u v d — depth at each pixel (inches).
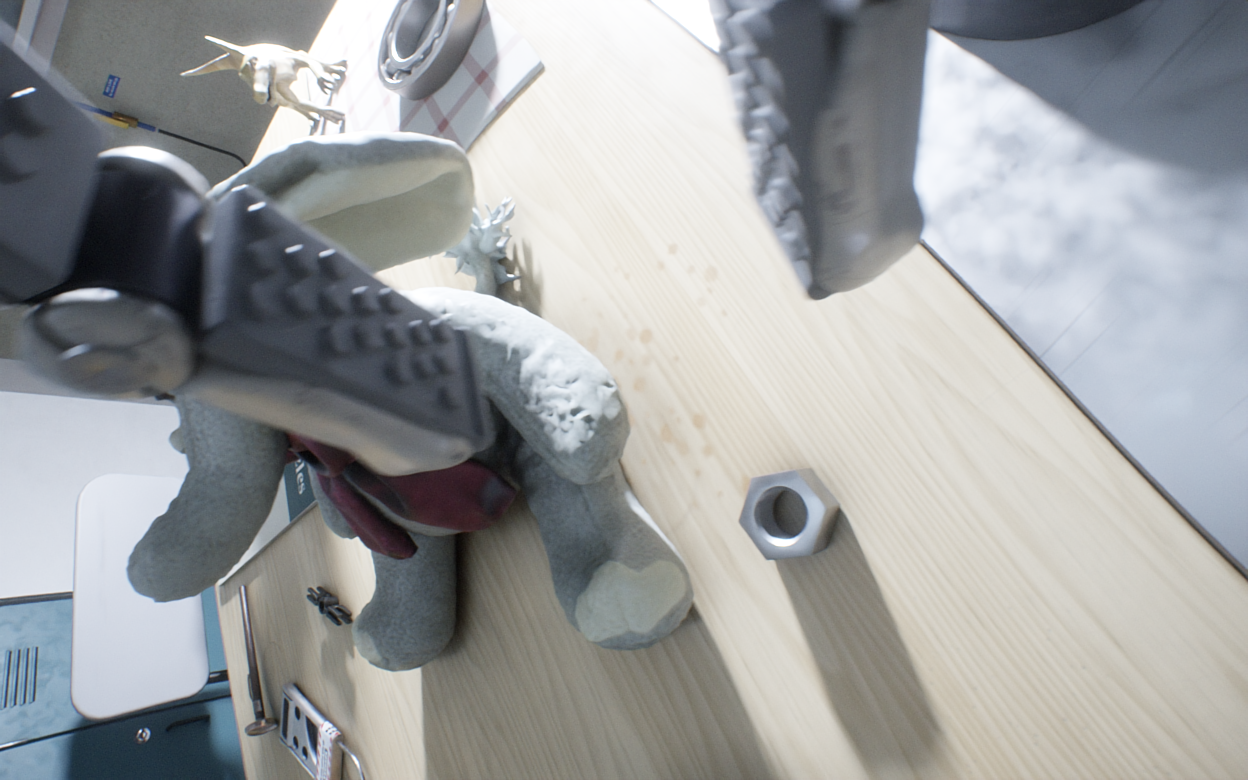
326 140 6.53
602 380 9.18
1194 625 5.44
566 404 8.71
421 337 2.50
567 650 10.94
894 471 7.85
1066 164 10.56
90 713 28.80
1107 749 5.69
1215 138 9.02
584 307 12.16
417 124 17.82
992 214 11.39
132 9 55.07
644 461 10.58
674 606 8.49
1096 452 6.30
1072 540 6.30
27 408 58.14
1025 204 10.99
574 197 12.88
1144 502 5.90
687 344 10.44
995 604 6.70
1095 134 10.27
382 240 8.62
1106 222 9.97
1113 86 10.15
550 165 13.56
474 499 9.91
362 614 12.59
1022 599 6.52
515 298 13.56
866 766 7.25
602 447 8.48
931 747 6.80
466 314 9.59
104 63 57.32
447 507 9.72
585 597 8.39
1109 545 6.05
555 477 9.75
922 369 7.85
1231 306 8.59
